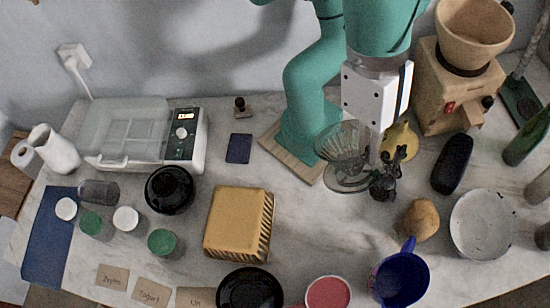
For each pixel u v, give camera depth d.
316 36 0.716
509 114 0.526
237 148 0.697
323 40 0.558
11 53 0.914
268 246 0.481
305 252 0.456
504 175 0.420
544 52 0.575
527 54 0.506
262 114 0.780
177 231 0.548
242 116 0.777
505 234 0.308
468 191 0.435
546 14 0.435
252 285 0.364
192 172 0.650
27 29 0.823
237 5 0.686
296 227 0.506
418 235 0.375
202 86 0.872
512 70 0.618
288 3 0.669
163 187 0.563
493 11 0.477
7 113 1.228
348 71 0.338
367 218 0.478
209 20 0.720
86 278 0.457
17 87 1.050
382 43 0.275
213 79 0.847
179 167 0.624
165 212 0.530
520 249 0.280
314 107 0.548
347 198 0.529
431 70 0.534
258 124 0.756
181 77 0.858
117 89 0.938
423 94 0.578
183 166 0.633
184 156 0.639
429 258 0.361
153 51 0.806
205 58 0.799
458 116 0.518
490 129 0.522
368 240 0.439
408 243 0.373
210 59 0.799
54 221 0.587
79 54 0.805
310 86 0.512
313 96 0.526
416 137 0.579
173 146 0.668
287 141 0.628
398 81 0.300
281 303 0.338
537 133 0.448
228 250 0.440
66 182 0.694
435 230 0.371
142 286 0.441
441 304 0.276
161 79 0.875
